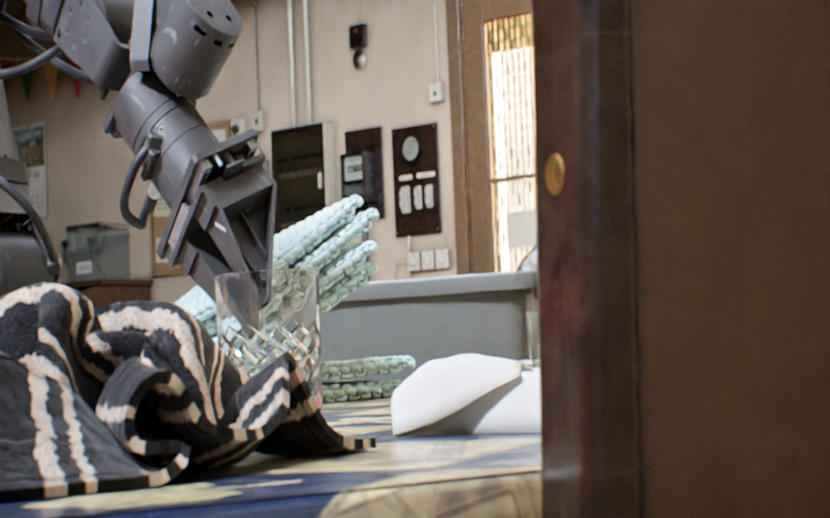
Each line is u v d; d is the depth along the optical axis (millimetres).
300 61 7328
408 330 2198
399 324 2200
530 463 571
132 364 608
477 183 6759
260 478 584
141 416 705
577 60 476
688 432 498
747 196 508
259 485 552
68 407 601
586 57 474
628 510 477
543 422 495
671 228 498
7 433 574
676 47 500
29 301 665
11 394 587
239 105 7537
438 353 2192
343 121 7178
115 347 653
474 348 2188
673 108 499
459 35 6818
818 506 519
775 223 513
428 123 6887
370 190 6998
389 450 697
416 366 2195
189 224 1202
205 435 597
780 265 513
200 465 632
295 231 1504
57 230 8240
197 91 1219
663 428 495
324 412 1203
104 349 653
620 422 476
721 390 503
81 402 613
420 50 6941
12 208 1365
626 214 479
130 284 7677
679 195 499
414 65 6958
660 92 497
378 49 7072
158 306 678
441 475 543
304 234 1430
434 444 719
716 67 505
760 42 512
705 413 500
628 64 482
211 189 1185
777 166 514
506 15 6691
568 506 483
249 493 522
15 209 1368
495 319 2187
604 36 476
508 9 6686
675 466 496
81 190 8143
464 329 2190
